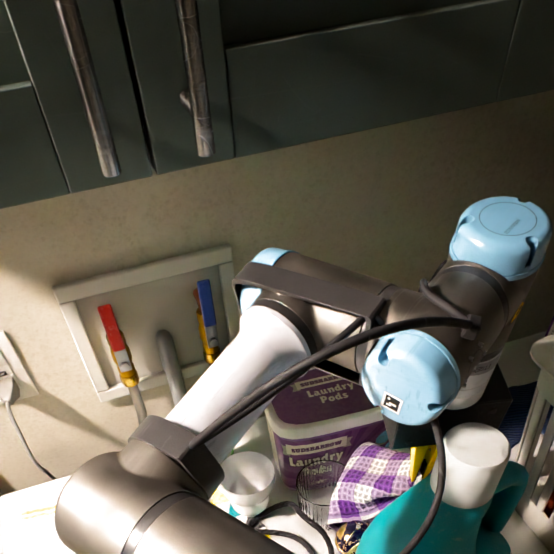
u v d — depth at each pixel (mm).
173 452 306
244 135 361
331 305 333
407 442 497
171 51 313
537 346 596
